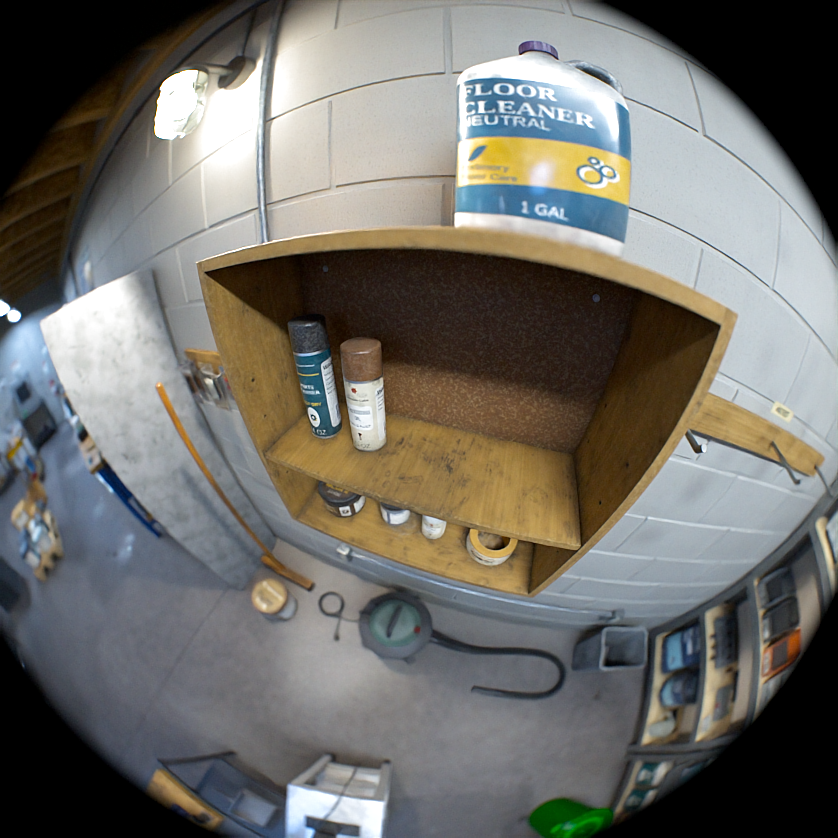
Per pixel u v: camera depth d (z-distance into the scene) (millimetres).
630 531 551
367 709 849
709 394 290
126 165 339
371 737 709
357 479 444
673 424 188
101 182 391
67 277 1272
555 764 428
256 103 242
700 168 110
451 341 450
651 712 425
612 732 477
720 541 428
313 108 250
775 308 139
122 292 511
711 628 475
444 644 994
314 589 1422
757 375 220
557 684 860
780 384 184
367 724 774
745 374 238
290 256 422
